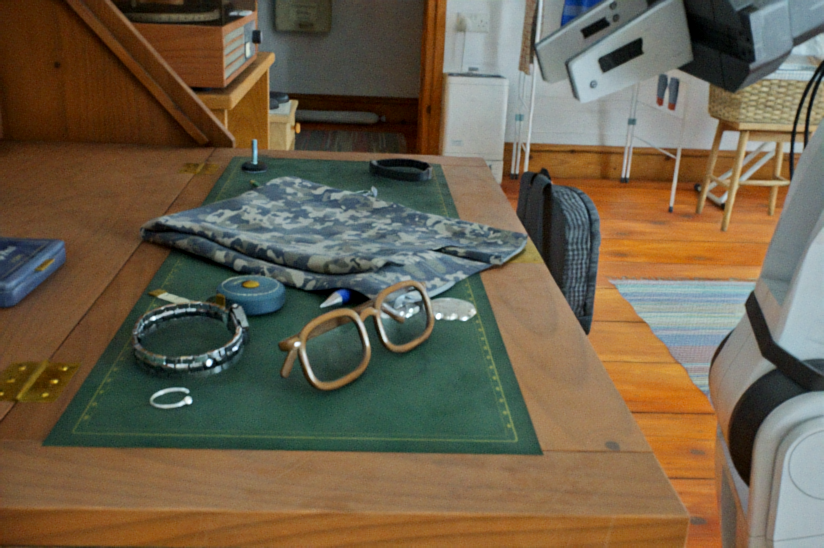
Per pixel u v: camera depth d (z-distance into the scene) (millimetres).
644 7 441
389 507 393
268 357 531
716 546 1638
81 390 481
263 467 419
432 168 1033
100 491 394
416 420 467
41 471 407
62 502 385
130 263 678
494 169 4129
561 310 628
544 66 438
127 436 438
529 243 774
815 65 3965
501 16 4174
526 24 3736
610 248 3348
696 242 3473
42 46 1045
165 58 1334
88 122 1076
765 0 378
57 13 1033
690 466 1900
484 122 4054
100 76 1059
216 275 661
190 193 880
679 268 3159
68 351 528
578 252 2405
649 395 2207
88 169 954
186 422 454
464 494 406
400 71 5565
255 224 746
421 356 543
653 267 3157
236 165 1000
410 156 1093
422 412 476
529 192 2542
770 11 379
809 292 732
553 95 4307
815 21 410
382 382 507
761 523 760
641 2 440
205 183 920
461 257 719
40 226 756
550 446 450
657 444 1982
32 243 658
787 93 3468
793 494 737
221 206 768
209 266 678
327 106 5594
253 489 401
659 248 3376
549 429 466
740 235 3594
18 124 1073
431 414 474
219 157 1038
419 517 391
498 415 477
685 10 414
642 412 2122
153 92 1058
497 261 705
